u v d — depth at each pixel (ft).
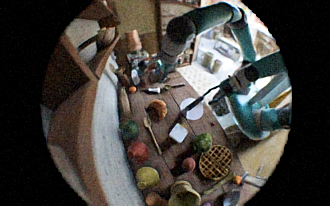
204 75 6.138
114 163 0.681
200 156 1.011
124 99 1.415
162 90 1.742
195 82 5.663
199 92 5.131
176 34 0.388
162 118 1.330
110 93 1.389
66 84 0.193
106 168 0.514
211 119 1.329
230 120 2.243
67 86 0.204
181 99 1.594
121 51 2.091
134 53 3.716
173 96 1.642
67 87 0.207
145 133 1.259
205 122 1.309
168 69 0.789
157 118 1.399
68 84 0.203
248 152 1.790
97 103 0.862
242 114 0.973
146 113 1.459
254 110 0.911
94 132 0.622
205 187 0.709
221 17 0.288
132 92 1.700
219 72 6.485
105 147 0.690
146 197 0.606
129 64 2.548
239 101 1.082
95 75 0.329
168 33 0.414
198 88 5.328
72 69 0.177
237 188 0.530
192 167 0.800
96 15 0.540
